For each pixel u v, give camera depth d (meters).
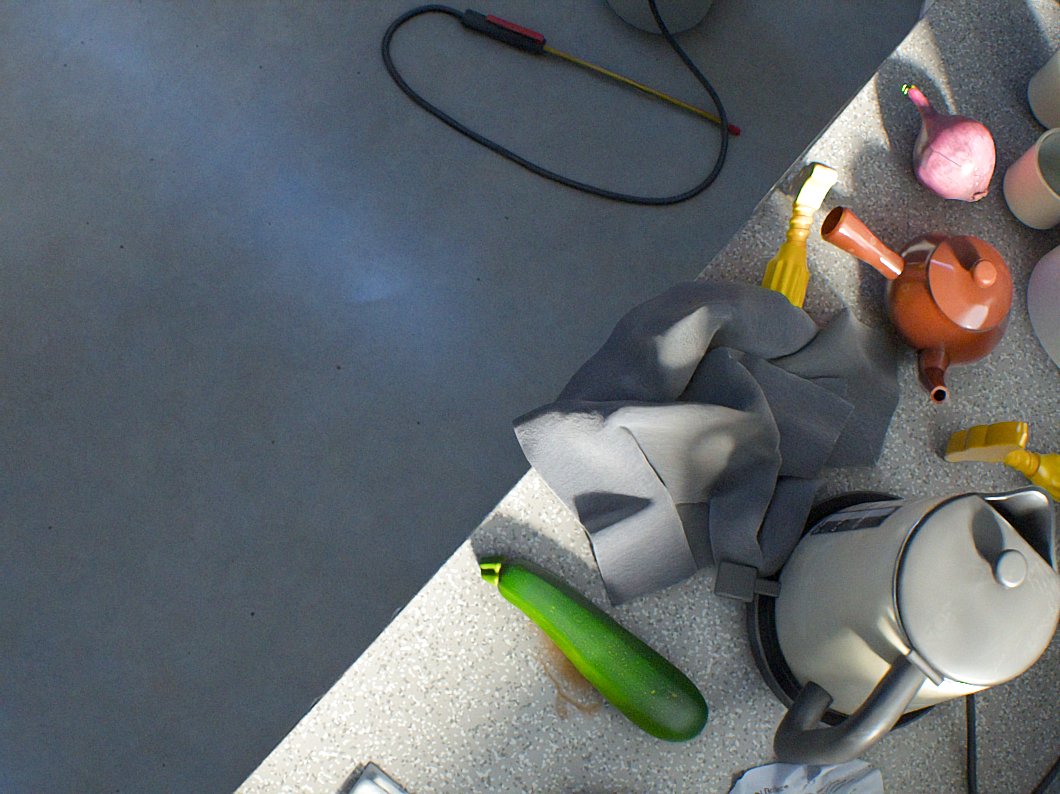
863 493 0.989
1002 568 0.752
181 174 1.965
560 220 1.980
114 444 1.882
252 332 1.923
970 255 0.965
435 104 2.006
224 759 1.806
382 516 1.882
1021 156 1.023
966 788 0.972
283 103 1.994
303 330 1.928
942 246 0.972
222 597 1.849
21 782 1.783
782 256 0.997
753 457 0.981
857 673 0.855
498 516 0.996
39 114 1.973
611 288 1.963
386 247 1.958
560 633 0.944
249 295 1.934
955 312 0.961
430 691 0.968
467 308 1.946
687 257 1.979
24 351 1.901
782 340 0.978
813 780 0.956
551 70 2.028
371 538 1.876
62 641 1.825
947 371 0.986
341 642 1.846
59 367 1.899
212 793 1.796
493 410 1.919
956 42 1.098
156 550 1.857
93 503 1.865
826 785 0.964
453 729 0.964
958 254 0.966
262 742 1.814
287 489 1.883
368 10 2.032
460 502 1.892
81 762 1.794
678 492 0.989
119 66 1.995
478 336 1.939
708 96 2.034
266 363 1.916
